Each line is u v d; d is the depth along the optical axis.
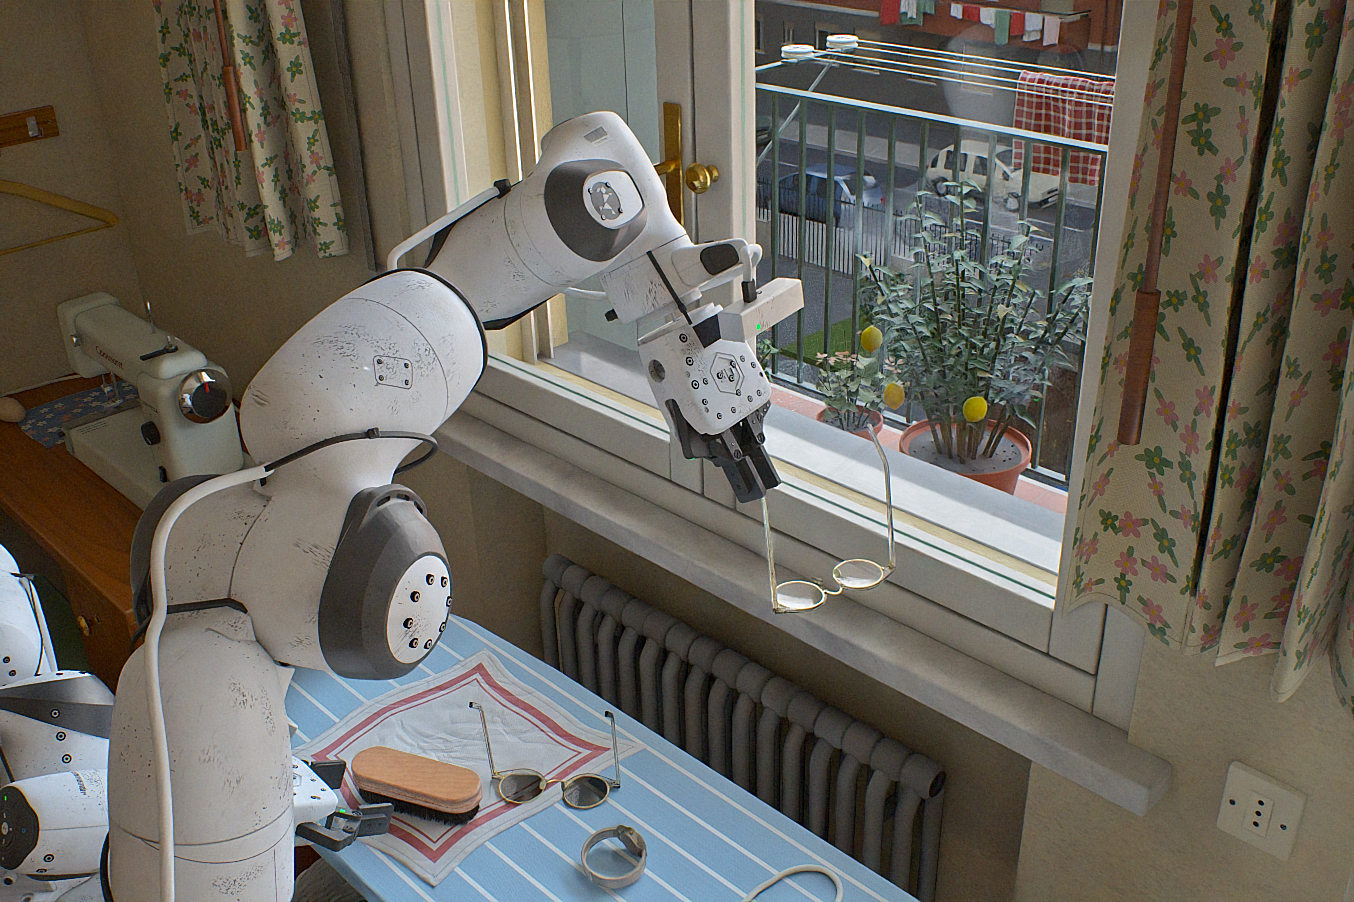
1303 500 0.981
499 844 1.318
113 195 2.672
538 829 1.335
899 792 1.685
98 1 2.440
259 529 0.796
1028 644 1.354
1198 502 0.979
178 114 2.022
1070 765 1.284
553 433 1.848
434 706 1.517
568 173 1.047
